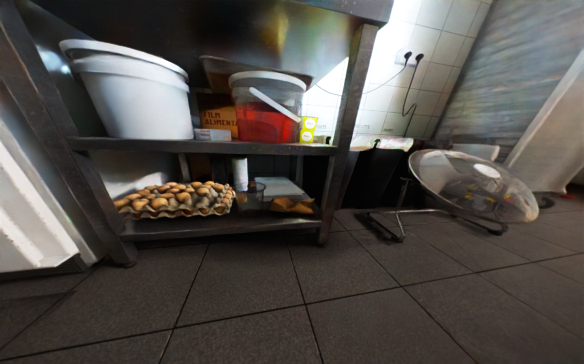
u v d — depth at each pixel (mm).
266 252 582
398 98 1099
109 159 512
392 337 346
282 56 480
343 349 322
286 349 319
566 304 437
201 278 466
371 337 344
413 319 383
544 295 461
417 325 371
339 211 941
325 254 585
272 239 657
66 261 409
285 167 1165
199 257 545
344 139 434
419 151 776
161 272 480
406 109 1146
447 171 600
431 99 1149
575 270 563
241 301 407
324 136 717
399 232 750
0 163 296
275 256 564
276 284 458
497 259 600
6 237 322
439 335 353
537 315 405
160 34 399
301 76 436
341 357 310
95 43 289
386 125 1172
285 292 435
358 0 301
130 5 310
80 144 329
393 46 950
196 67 589
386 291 452
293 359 305
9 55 256
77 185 358
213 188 633
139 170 644
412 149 867
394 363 305
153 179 730
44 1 310
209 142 375
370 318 381
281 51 453
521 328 374
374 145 793
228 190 691
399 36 933
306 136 653
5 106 301
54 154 324
